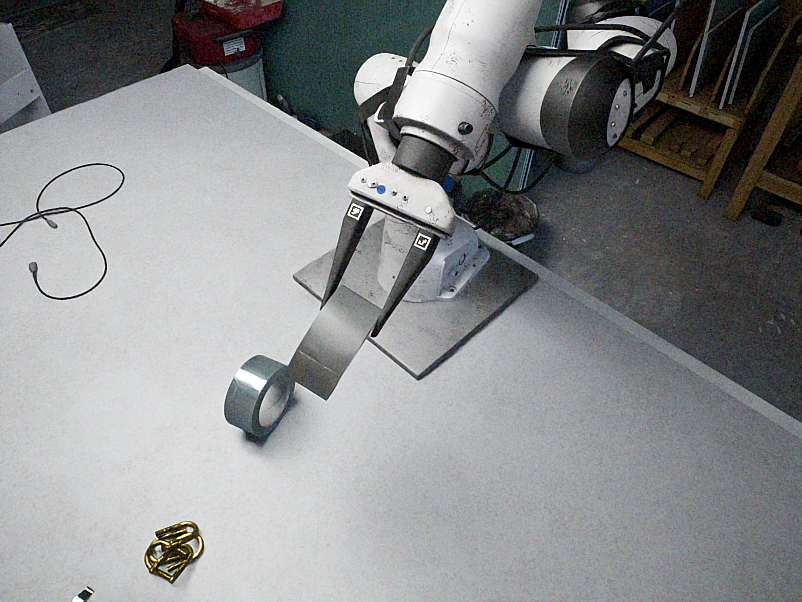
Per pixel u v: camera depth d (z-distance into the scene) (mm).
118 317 1025
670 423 882
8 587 711
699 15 2491
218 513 783
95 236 1176
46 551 743
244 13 2436
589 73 522
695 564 737
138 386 924
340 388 925
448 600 709
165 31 3841
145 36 3787
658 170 2741
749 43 2177
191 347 980
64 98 3208
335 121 2845
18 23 3976
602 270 2265
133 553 744
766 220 2448
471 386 929
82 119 1499
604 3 839
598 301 1062
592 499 799
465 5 511
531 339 996
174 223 1205
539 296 1066
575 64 535
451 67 510
